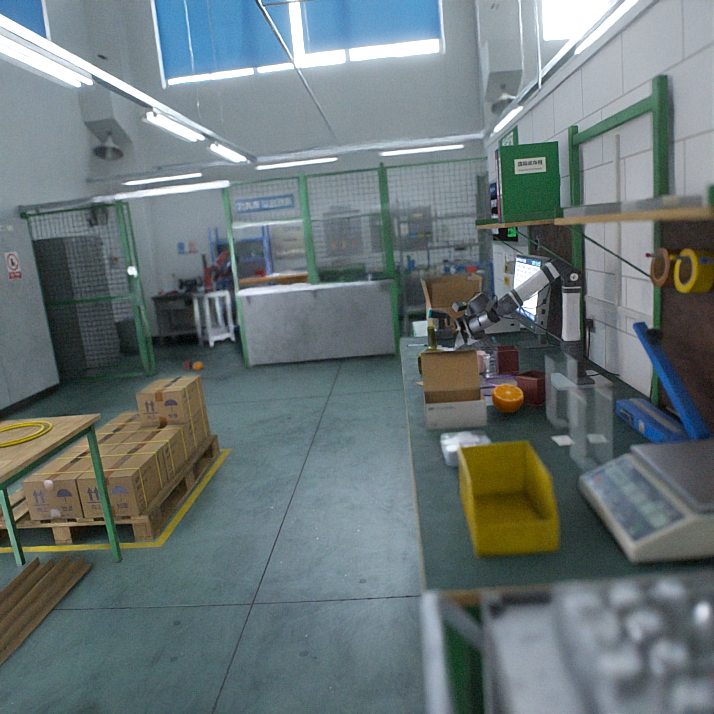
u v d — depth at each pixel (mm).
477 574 983
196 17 8632
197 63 8779
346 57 8723
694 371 1453
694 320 1432
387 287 6539
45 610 2333
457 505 1240
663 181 1536
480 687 1059
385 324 6631
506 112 6205
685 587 683
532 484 1193
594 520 1117
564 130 2445
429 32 8512
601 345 2236
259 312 6679
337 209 9125
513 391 1803
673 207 1219
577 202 2281
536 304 2476
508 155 2353
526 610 774
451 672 1003
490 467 1250
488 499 1244
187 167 8102
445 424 1721
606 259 2103
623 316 1990
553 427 1644
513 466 1247
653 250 1611
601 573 947
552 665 669
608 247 2073
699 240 1373
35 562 2676
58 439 2251
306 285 6595
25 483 2842
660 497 1016
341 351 6728
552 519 1042
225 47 8708
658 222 1563
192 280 9083
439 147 7816
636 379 1921
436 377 1851
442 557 1047
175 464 3354
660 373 1417
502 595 792
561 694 625
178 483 3374
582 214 1410
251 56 8718
